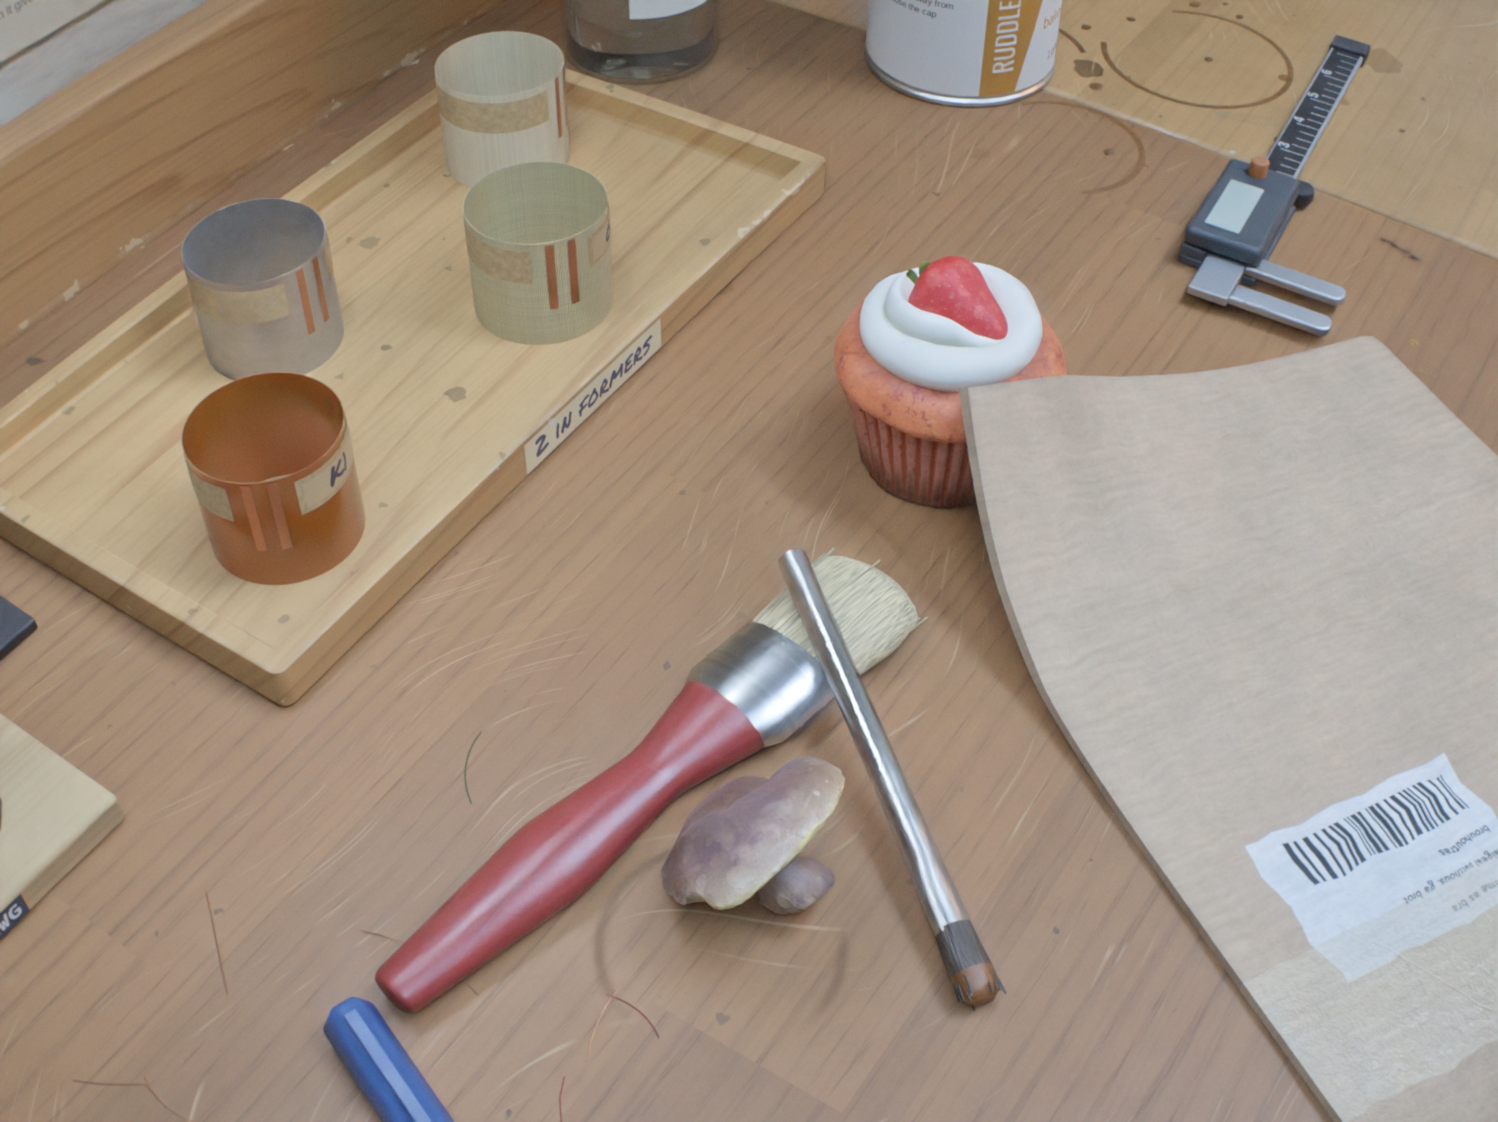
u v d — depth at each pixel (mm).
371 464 581
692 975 457
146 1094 429
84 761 502
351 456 538
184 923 465
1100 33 795
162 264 669
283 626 531
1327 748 502
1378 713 511
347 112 743
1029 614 520
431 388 608
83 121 625
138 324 618
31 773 484
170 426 594
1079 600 529
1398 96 765
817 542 565
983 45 723
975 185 705
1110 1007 450
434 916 455
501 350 622
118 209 661
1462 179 719
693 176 697
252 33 682
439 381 610
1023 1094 433
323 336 610
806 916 469
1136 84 763
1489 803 488
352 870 478
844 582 530
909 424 539
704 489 582
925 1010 450
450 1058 439
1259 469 579
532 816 491
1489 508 572
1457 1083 426
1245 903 467
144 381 611
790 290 656
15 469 580
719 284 650
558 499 578
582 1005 450
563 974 456
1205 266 655
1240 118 746
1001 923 468
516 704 519
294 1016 446
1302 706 513
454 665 529
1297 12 816
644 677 526
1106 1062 439
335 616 519
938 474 558
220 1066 435
